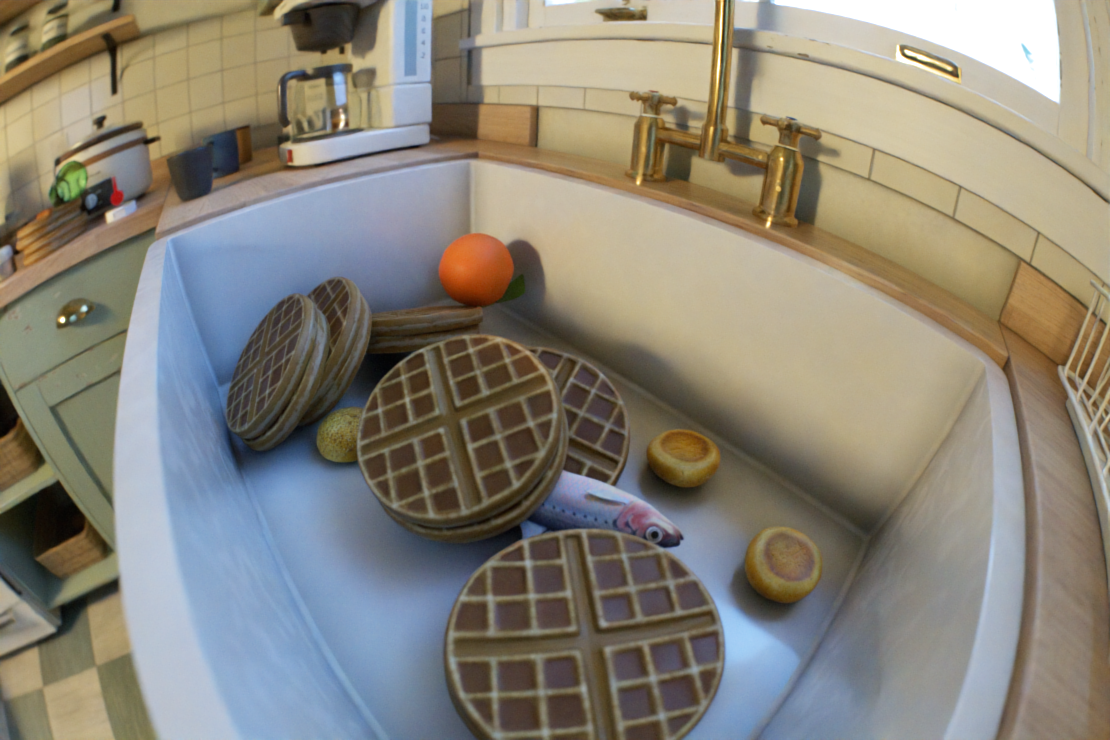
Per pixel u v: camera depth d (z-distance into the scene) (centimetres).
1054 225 18.8
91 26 46.5
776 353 40.2
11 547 50.0
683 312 47.5
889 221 37.3
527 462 32.7
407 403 38.0
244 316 52.3
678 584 27.0
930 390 28.1
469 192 67.8
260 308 53.6
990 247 27.7
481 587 27.1
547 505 34.6
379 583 33.9
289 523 37.8
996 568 9.6
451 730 24.2
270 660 14.2
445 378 39.2
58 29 33.1
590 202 51.5
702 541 38.2
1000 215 25.0
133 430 15.1
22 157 50.2
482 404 36.8
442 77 85.9
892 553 25.4
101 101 64.3
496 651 23.7
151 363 19.4
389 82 63.3
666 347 51.1
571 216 54.7
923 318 28.0
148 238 58.9
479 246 55.5
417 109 69.1
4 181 47.9
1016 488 12.6
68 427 57.6
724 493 42.9
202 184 53.8
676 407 53.0
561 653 23.3
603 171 54.9
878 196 37.2
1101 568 5.6
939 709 6.9
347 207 55.8
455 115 85.5
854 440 35.8
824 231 41.9
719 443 48.9
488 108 77.3
